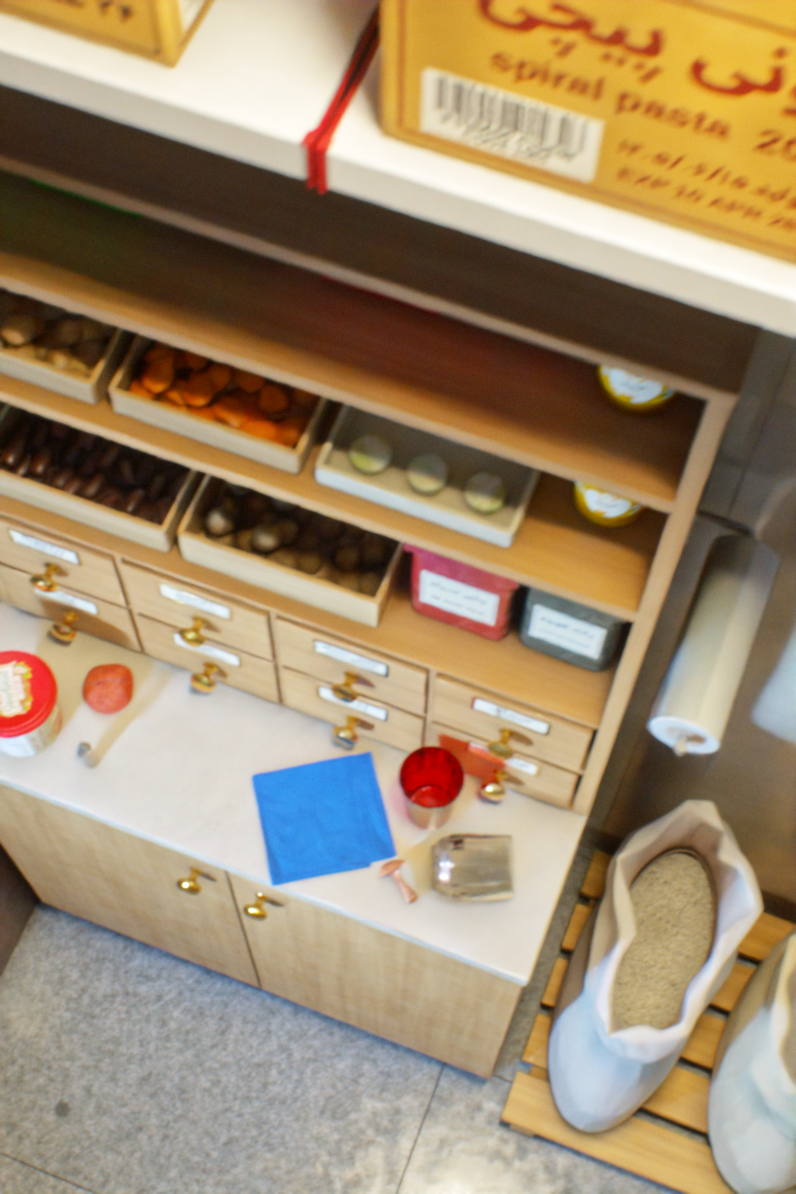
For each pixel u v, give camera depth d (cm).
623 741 252.9
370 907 208.2
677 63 83.1
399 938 215.2
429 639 190.6
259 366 145.0
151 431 167.1
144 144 129.2
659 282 95.6
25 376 168.4
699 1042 280.7
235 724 218.1
